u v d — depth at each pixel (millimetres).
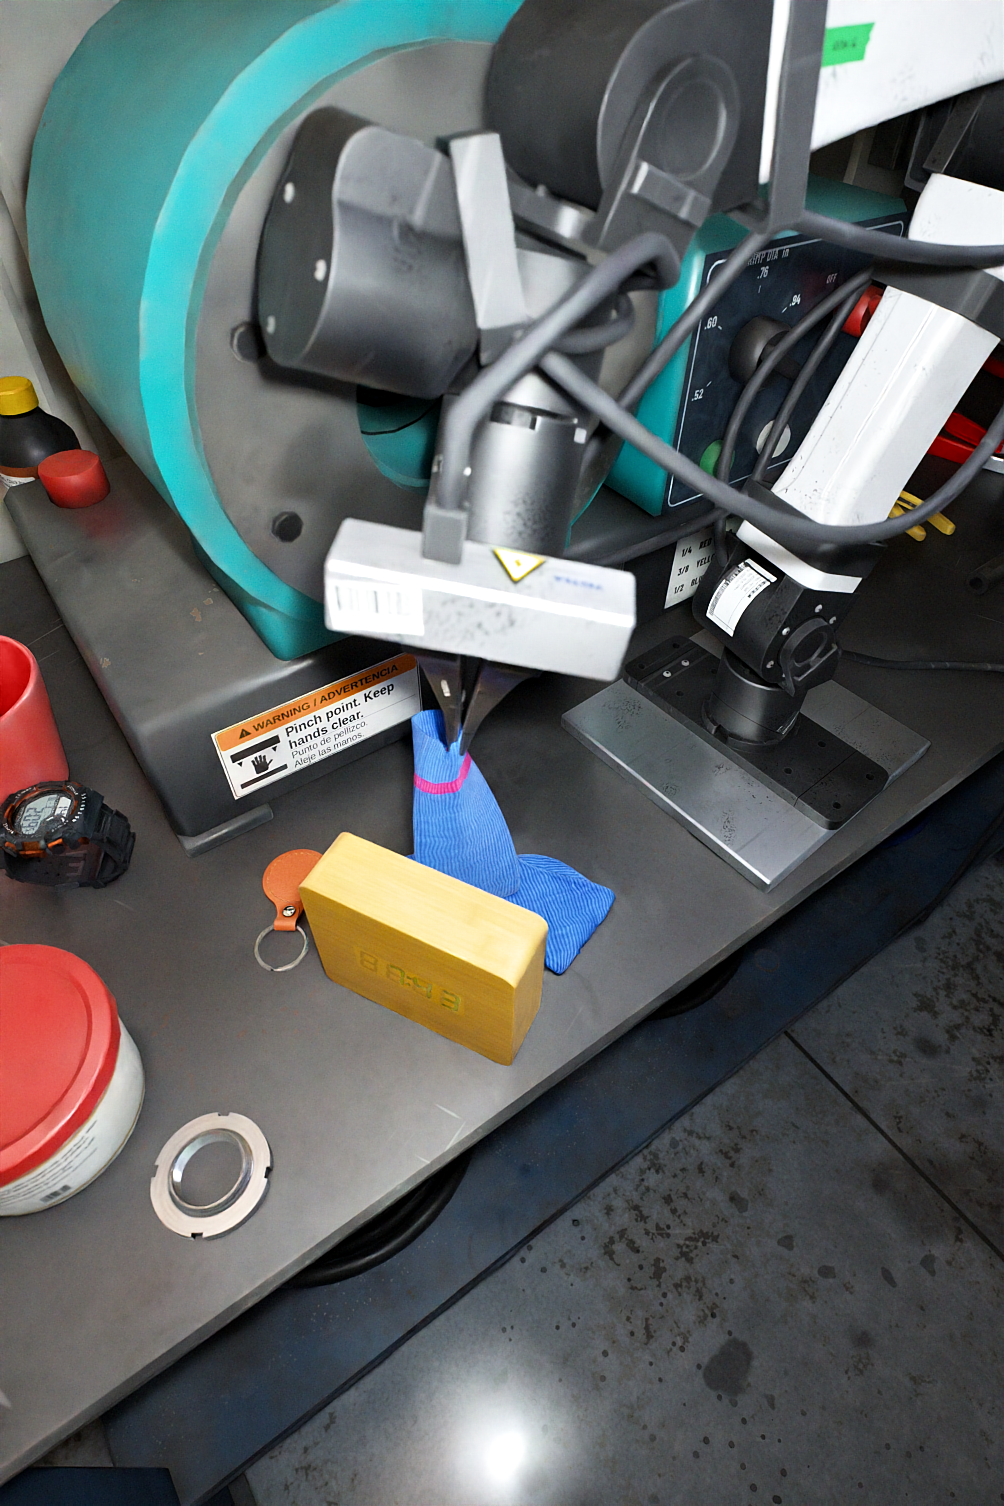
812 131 255
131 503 588
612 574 243
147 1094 420
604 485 618
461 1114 417
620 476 589
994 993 1395
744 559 489
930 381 396
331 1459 961
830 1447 977
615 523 582
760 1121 1243
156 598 512
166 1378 839
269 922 491
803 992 1154
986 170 367
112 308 319
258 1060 434
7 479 635
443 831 410
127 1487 680
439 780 393
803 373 436
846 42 252
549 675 648
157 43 316
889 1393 1015
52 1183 361
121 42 336
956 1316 1072
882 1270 1108
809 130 255
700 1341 1050
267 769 510
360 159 214
